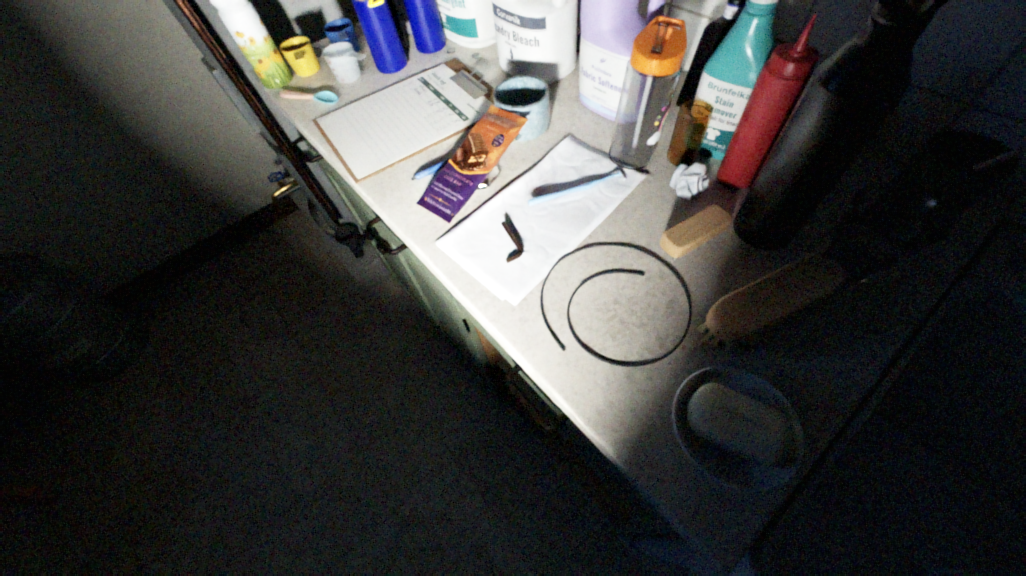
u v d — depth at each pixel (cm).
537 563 108.8
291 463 129.3
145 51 127.8
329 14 101.6
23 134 121.8
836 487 63.3
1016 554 56.9
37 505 129.5
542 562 108.8
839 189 53.4
